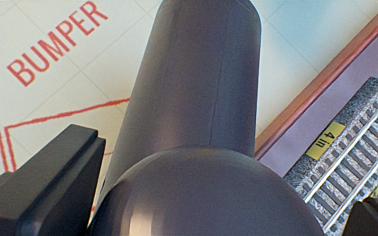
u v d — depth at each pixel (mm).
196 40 143
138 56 247
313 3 270
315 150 245
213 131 121
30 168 61
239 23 155
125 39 247
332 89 259
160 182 78
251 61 151
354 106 254
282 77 259
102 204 78
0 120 229
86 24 245
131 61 245
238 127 128
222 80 134
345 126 247
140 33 249
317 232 85
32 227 51
